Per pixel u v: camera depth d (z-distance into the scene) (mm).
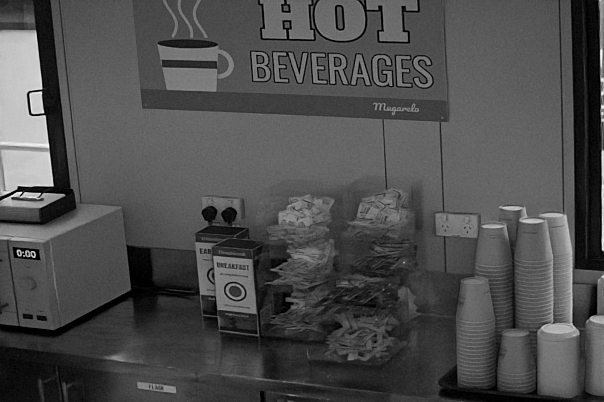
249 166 4486
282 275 4256
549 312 3816
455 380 3885
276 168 4453
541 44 4017
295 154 4414
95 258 4513
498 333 3862
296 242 4150
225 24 4360
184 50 4440
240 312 4293
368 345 4040
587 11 3970
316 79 4303
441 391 3832
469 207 4252
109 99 4603
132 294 4699
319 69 4290
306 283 4225
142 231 4709
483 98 4132
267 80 4365
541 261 3756
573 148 4075
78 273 4443
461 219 4242
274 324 4360
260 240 4553
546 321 3816
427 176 4270
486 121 4150
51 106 4683
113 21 4511
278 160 4442
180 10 4403
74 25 4569
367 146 4315
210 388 4085
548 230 3829
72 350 4235
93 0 4515
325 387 3905
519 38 4036
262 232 4541
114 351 4215
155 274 4725
